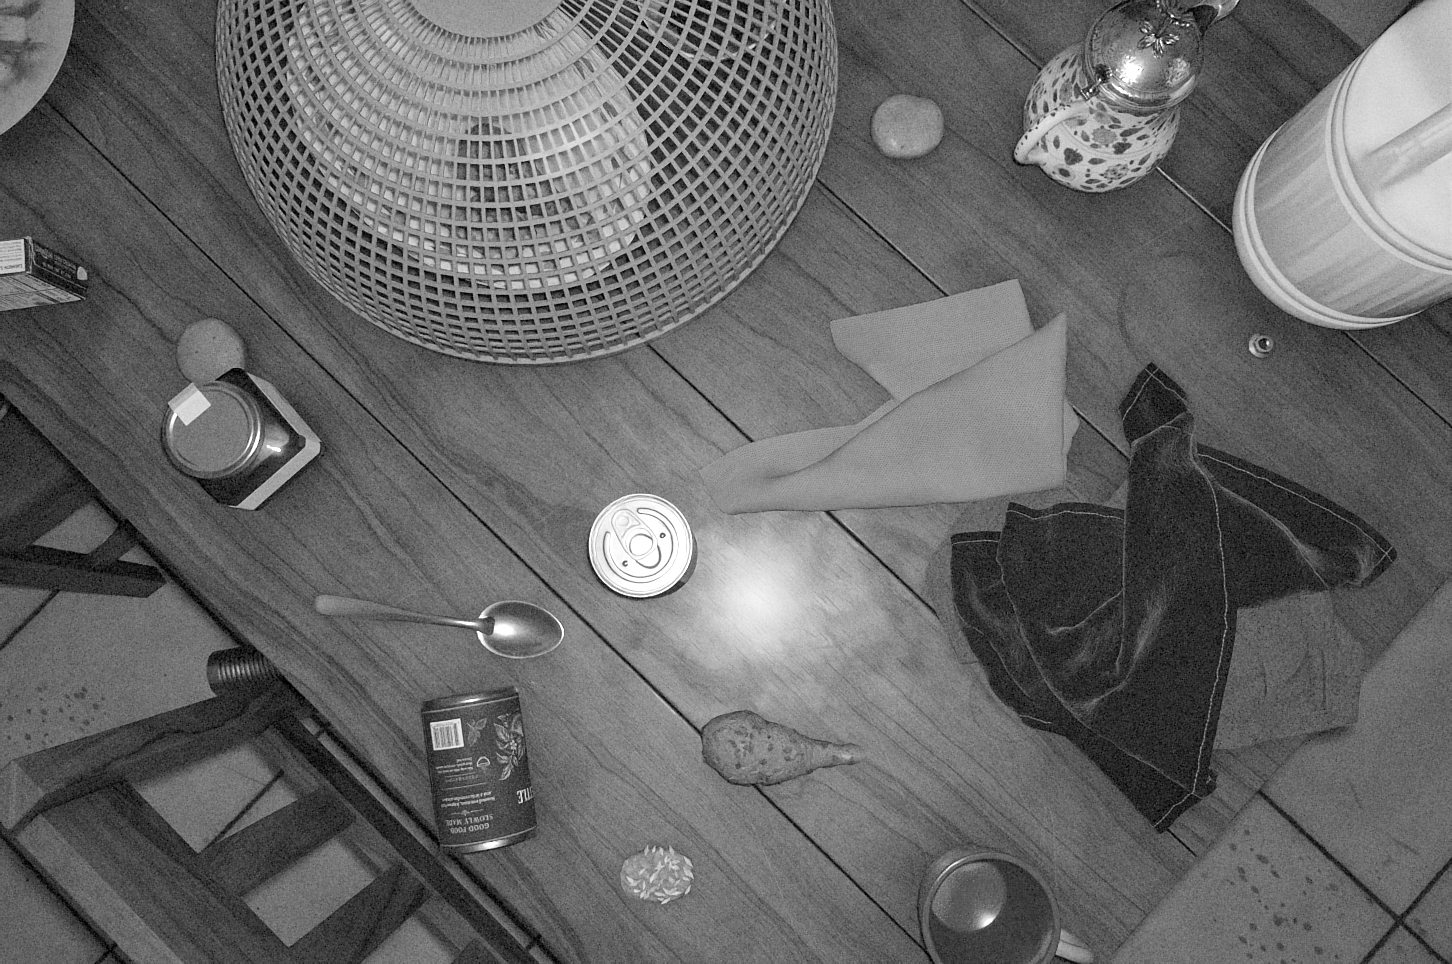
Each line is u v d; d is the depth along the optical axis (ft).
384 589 2.847
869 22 2.983
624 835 2.775
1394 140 2.162
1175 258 2.903
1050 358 2.783
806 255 2.920
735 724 2.679
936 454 2.787
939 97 2.958
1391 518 2.825
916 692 2.799
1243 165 2.926
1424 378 2.860
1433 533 2.819
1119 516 2.761
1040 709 2.755
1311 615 2.771
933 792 2.774
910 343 2.883
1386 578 2.810
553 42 2.397
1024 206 2.924
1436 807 5.133
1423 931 5.074
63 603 5.330
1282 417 2.856
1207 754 2.698
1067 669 2.672
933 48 2.972
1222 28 2.965
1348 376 2.864
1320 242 2.489
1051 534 2.754
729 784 2.784
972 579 2.762
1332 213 2.400
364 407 2.924
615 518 2.530
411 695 2.819
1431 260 2.292
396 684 2.822
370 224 2.845
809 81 2.681
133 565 5.099
